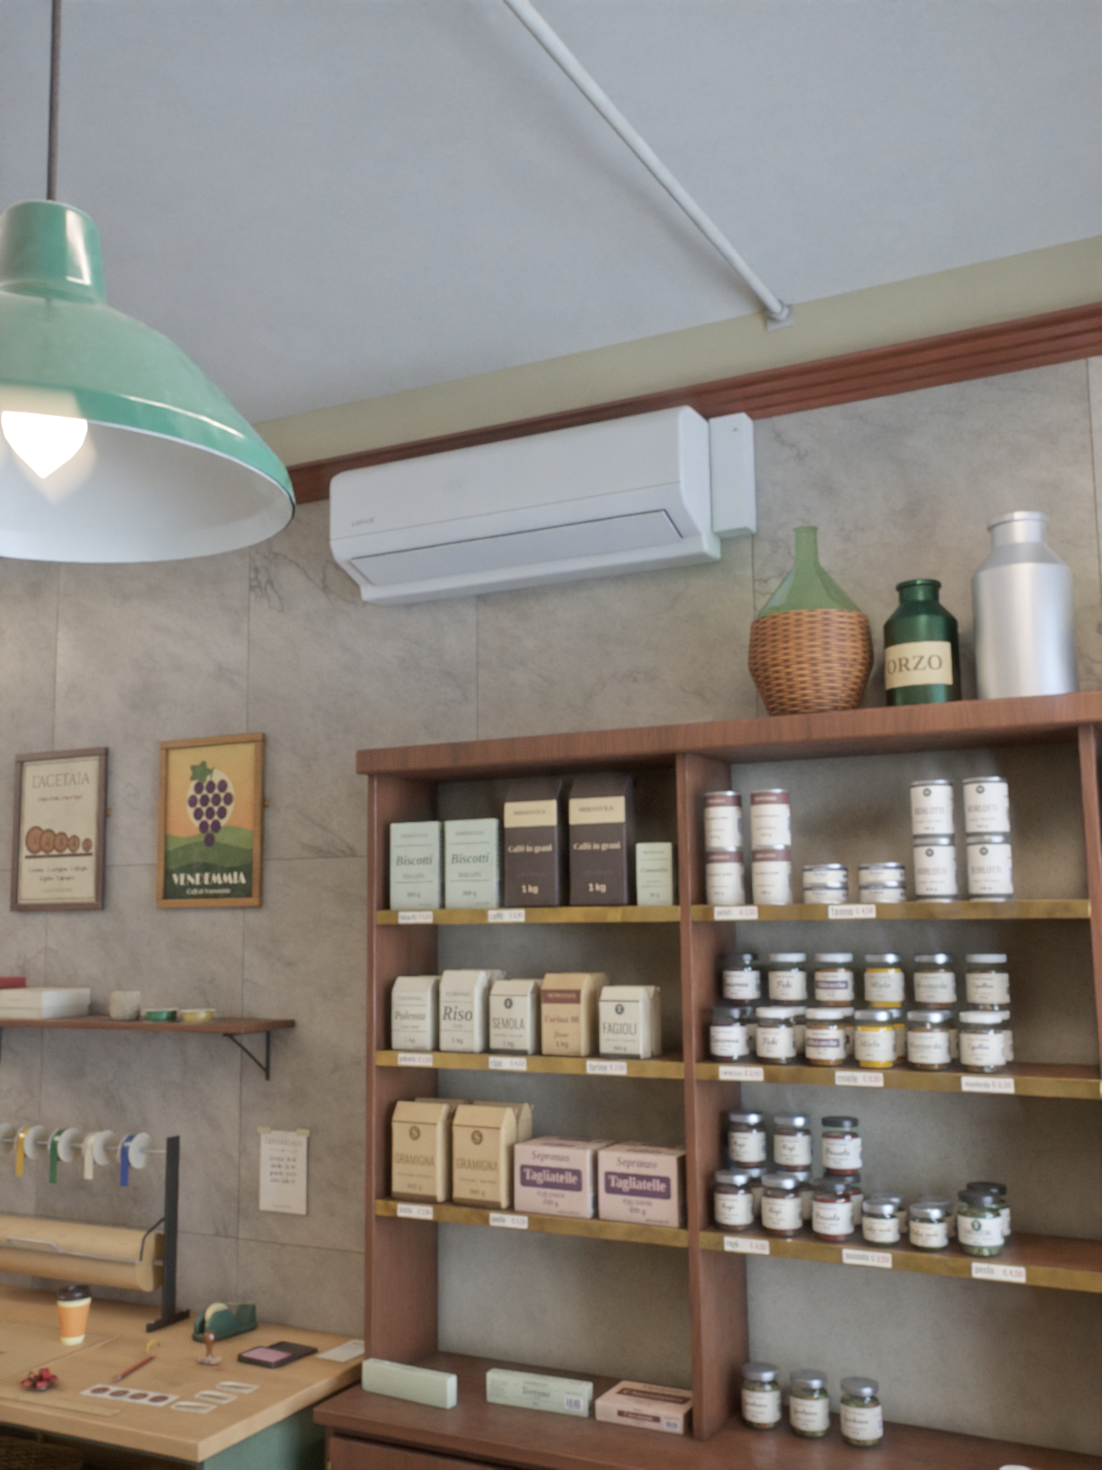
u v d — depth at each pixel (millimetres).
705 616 3049
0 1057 3882
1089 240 2757
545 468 3020
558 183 2717
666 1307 2903
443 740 3329
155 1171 3591
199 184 2740
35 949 3876
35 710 3980
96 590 3920
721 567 3044
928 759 2775
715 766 2884
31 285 919
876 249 2844
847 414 2948
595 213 2801
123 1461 3516
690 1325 2875
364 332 3274
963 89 2418
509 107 2492
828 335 2987
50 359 821
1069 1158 2577
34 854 3903
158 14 2232
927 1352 2655
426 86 2427
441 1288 3153
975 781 2502
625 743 2770
